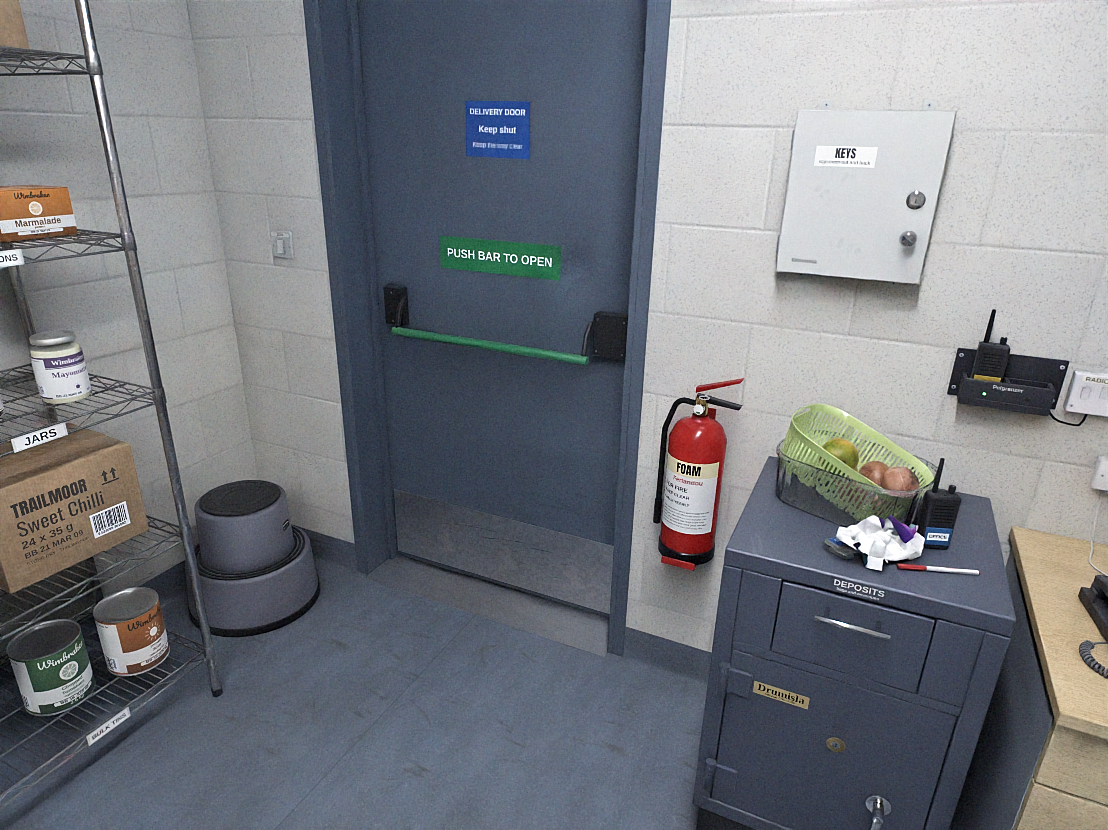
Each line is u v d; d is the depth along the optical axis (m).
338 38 2.068
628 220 1.963
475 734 1.980
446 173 2.155
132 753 1.894
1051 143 1.400
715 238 1.735
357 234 2.290
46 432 1.520
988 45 1.392
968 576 1.332
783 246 1.605
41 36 1.838
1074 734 1.139
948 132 1.405
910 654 1.312
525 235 2.111
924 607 1.275
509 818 1.739
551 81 1.927
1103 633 1.278
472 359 2.339
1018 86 1.393
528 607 2.512
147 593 1.979
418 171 2.193
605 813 1.757
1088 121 1.365
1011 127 1.419
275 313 2.447
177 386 2.386
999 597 1.272
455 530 2.622
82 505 1.709
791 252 1.602
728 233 1.718
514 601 2.542
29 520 1.611
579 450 2.279
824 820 1.525
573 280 2.093
